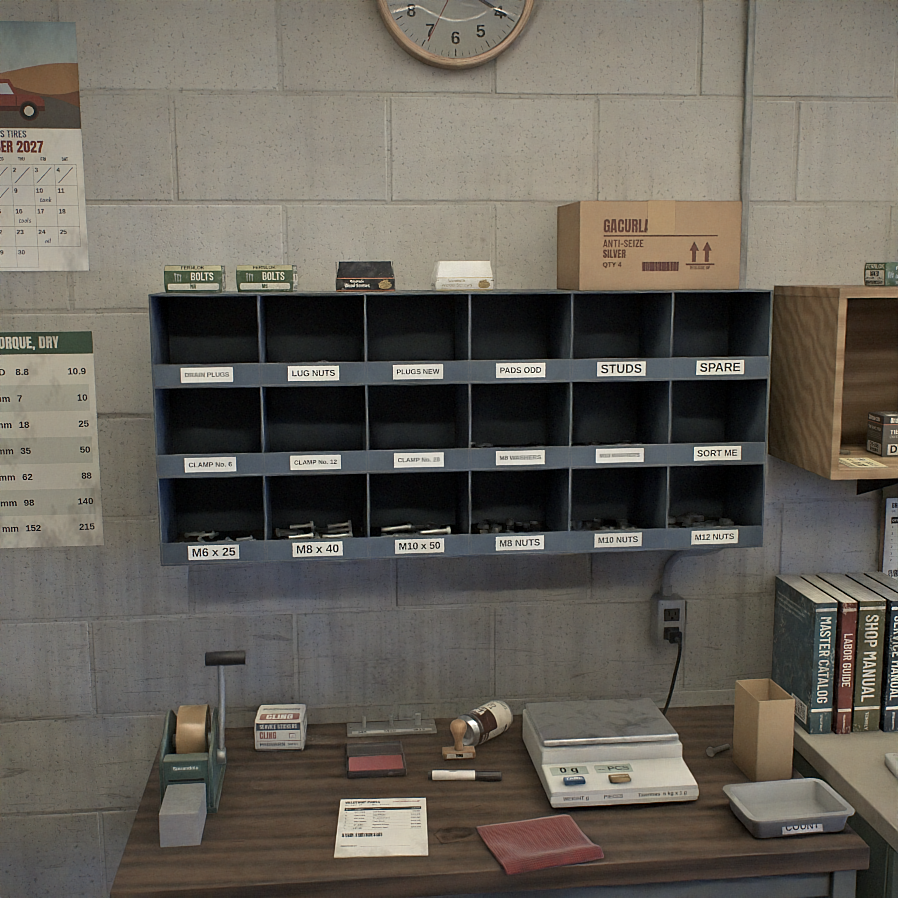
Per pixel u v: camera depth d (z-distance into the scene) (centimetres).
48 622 229.0
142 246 219.1
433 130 221.5
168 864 181.5
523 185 225.0
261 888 175.8
